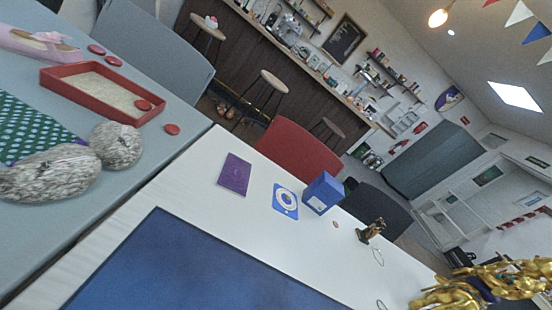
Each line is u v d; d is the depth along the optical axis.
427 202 4.698
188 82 0.730
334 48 4.010
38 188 0.202
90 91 0.357
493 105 3.752
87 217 0.233
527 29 1.946
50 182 0.208
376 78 2.289
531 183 4.607
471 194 5.434
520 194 4.653
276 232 0.406
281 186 0.535
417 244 3.123
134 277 0.220
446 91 4.215
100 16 0.636
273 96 2.376
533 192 4.517
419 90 4.165
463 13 2.386
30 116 0.265
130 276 0.218
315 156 0.892
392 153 4.909
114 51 0.681
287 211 0.474
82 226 0.225
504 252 3.117
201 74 0.721
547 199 3.064
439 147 4.229
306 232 0.466
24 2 0.421
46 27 0.409
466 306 0.438
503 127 4.206
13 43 0.315
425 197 4.724
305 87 2.294
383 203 0.964
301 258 0.398
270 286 0.313
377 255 0.600
